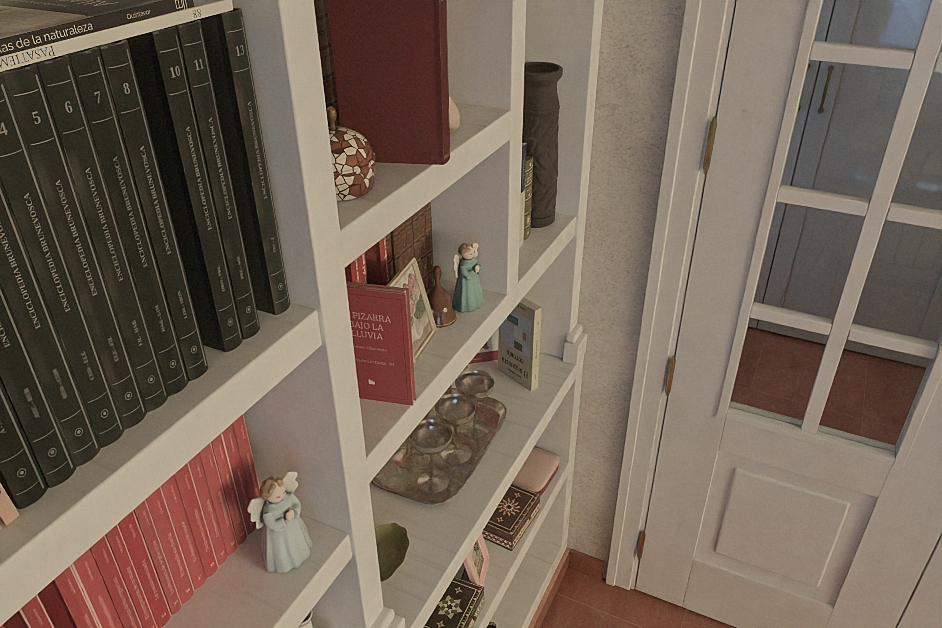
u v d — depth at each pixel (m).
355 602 1.064
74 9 0.543
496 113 1.120
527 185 1.426
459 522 1.365
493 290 1.320
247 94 0.663
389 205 0.874
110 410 0.609
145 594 0.831
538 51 1.438
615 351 1.770
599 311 1.734
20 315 0.520
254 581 0.919
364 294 0.976
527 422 1.594
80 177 0.536
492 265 1.294
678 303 1.630
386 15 0.858
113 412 0.613
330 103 0.950
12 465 0.541
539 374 1.734
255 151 0.690
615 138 1.510
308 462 0.942
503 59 1.098
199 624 0.870
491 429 1.572
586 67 1.412
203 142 0.634
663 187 1.498
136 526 0.791
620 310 1.707
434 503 1.383
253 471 0.953
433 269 1.201
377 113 0.922
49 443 0.563
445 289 1.230
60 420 0.571
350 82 0.905
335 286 0.801
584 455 1.981
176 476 0.830
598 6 1.367
